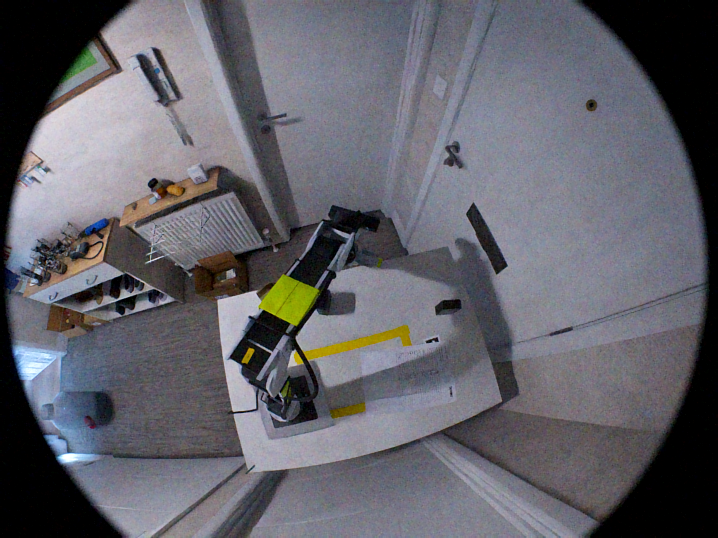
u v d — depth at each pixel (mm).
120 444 1117
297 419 629
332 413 663
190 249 1401
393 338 759
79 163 625
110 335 1466
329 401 678
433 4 548
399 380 707
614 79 236
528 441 544
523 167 581
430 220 1325
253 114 924
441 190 1113
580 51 268
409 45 758
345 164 1420
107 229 923
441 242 1266
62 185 648
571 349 512
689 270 205
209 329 1561
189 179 1012
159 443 1180
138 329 1514
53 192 643
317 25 629
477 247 952
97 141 603
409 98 984
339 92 952
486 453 601
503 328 873
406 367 723
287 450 608
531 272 667
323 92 931
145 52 434
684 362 214
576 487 270
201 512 508
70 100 420
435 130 974
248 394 672
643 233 285
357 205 1848
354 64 831
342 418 658
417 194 1388
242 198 1309
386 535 409
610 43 209
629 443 279
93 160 657
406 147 1283
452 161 931
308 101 956
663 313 252
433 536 360
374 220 569
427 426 647
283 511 603
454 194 1013
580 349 491
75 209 791
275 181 1376
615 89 244
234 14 500
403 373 715
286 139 1124
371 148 1348
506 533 286
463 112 746
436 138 992
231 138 928
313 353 735
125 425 1189
